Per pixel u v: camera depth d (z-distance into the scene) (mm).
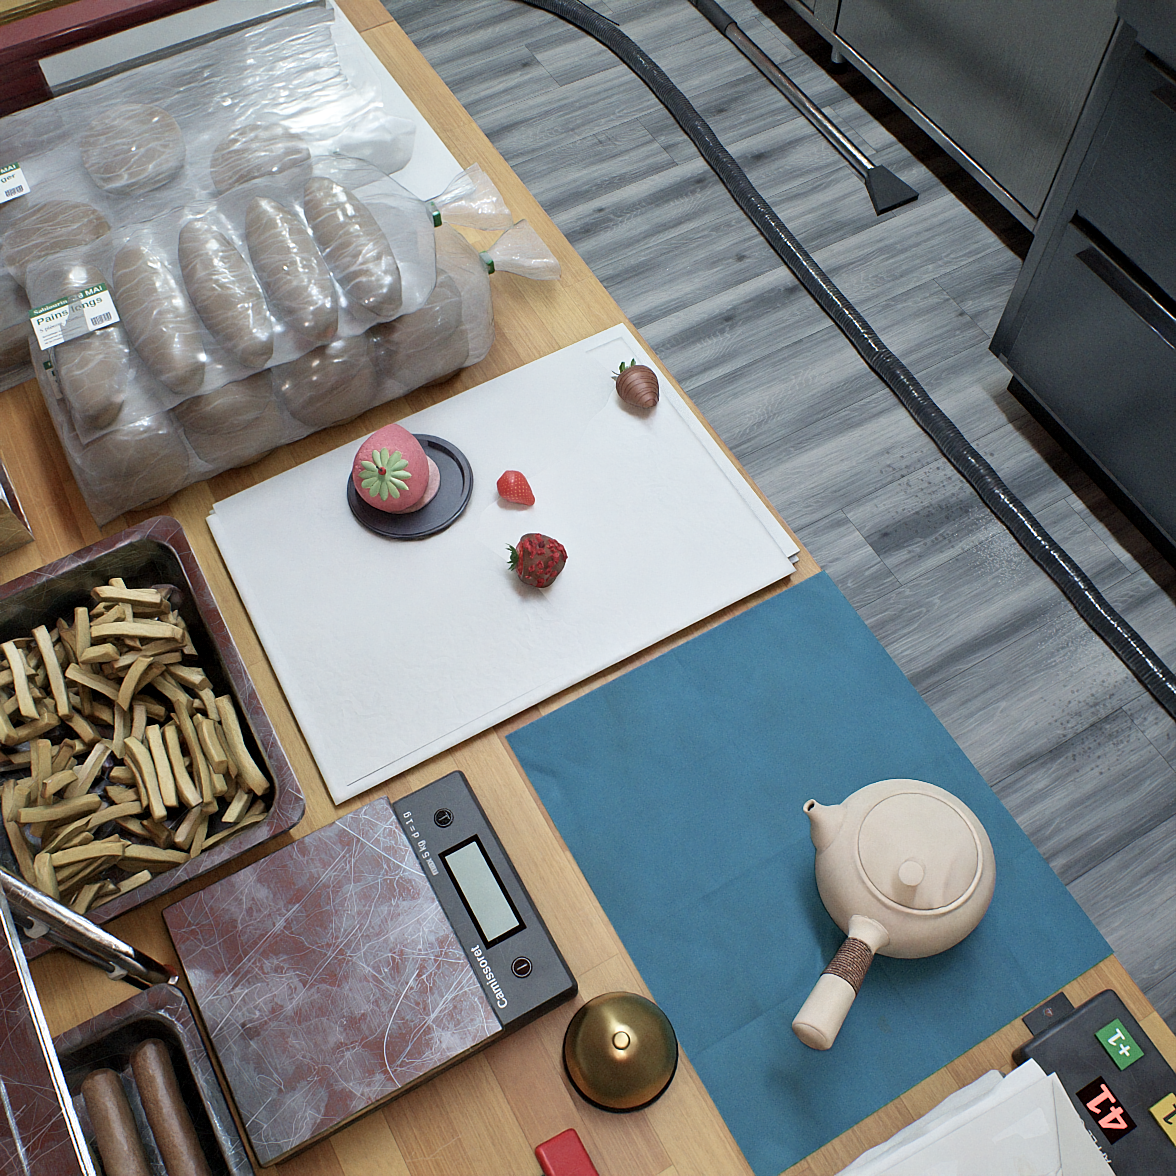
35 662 997
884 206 2521
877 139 2655
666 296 2424
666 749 971
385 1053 811
